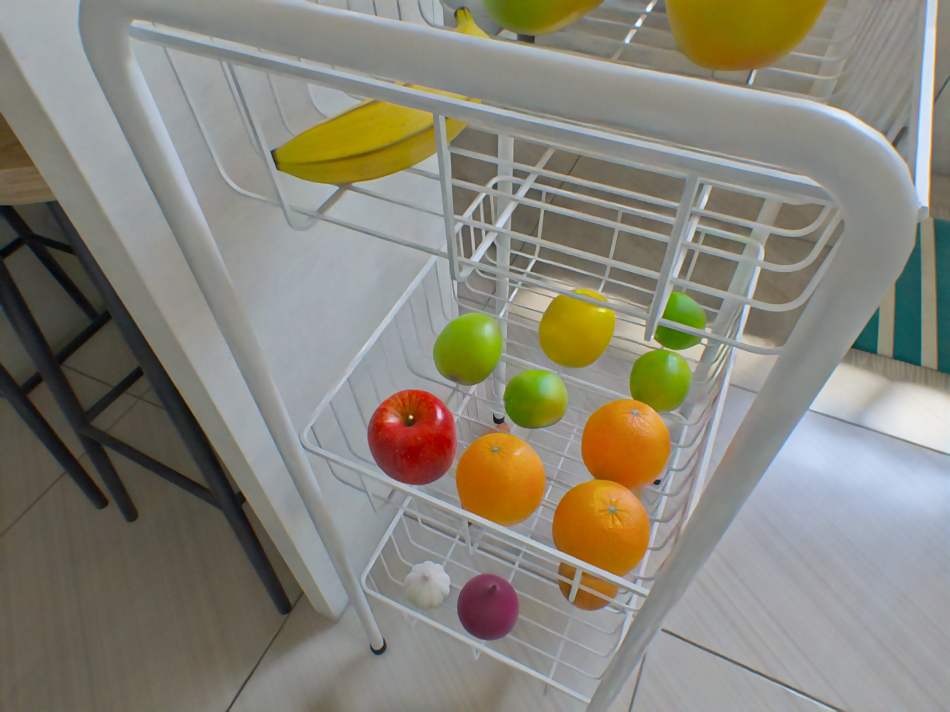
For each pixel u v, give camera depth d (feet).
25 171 1.395
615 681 1.614
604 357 3.783
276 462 1.891
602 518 1.467
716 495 0.871
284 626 2.813
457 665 2.702
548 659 2.713
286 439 1.443
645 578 1.603
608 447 1.632
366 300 2.084
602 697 1.769
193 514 3.162
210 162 1.285
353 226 0.983
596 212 4.678
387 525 3.006
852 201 0.509
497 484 1.541
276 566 2.987
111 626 2.826
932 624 2.798
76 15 0.960
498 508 1.551
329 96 1.568
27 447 3.429
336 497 2.368
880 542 3.036
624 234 4.514
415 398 1.719
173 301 1.312
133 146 0.871
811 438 3.409
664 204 1.014
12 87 0.953
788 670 2.681
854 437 3.411
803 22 1.129
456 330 1.907
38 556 3.037
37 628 2.827
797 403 0.686
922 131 0.617
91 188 1.068
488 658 2.718
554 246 0.948
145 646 2.770
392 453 1.645
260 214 1.472
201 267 1.036
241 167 1.368
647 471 1.633
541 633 2.781
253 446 1.752
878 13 1.151
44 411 3.580
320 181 1.017
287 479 1.985
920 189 0.558
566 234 4.520
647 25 4.860
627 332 3.911
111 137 1.072
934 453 3.345
